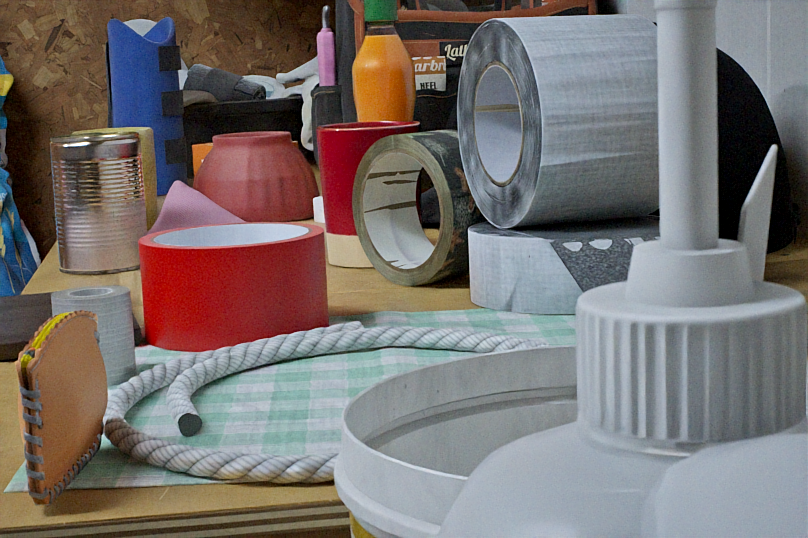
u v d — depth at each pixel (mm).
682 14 270
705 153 274
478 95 965
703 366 264
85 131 1420
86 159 1131
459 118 997
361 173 1051
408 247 1067
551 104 873
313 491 570
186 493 574
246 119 1914
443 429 526
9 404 733
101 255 1144
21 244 1930
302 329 845
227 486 581
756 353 265
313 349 803
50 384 555
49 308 938
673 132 274
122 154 1142
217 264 818
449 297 979
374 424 495
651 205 940
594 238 878
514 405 542
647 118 896
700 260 272
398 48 1450
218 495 570
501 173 958
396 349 808
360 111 1461
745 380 264
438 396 525
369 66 1442
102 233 1142
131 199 1152
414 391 516
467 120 983
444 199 987
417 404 517
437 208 1324
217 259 818
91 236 1141
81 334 599
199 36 2166
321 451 622
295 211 1422
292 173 1425
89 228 1140
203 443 640
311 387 737
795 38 1169
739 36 1289
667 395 266
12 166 2155
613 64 894
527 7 1604
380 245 1054
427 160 994
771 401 267
